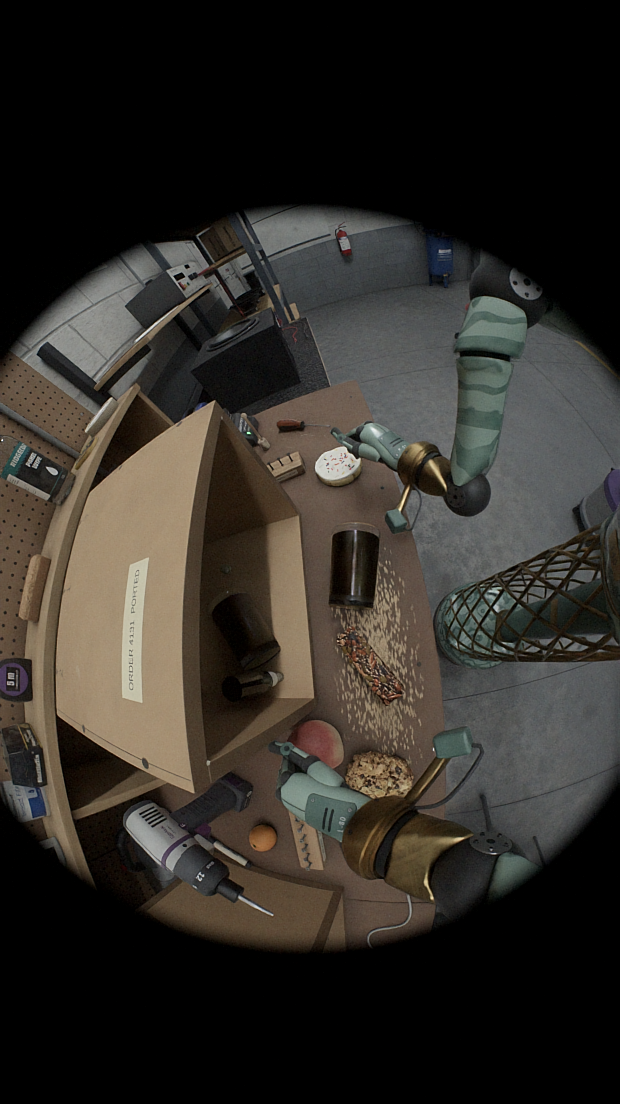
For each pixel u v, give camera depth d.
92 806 0.197
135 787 0.282
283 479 0.466
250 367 0.578
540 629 0.490
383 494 0.389
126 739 0.132
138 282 0.476
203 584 0.458
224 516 0.396
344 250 1.551
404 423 1.384
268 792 0.322
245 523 0.426
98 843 0.238
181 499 0.168
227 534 0.458
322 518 0.418
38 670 0.217
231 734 0.181
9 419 0.228
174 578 0.147
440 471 0.228
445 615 0.872
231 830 0.317
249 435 0.515
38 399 0.282
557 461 0.940
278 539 0.420
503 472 1.072
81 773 0.270
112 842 0.266
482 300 0.089
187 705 0.123
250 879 0.242
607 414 0.783
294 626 0.368
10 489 0.261
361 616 0.352
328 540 0.403
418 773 0.260
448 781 0.811
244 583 0.422
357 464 0.401
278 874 0.259
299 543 0.403
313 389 0.622
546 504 0.939
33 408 0.276
